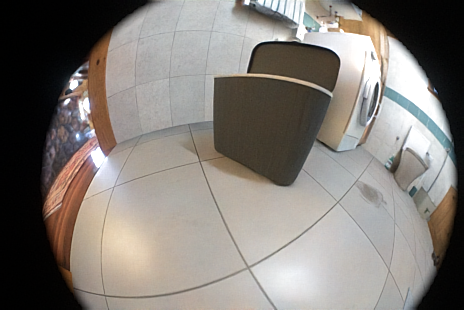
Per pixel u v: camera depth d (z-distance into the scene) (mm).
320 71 196
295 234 203
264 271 150
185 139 434
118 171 245
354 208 271
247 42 358
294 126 190
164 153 344
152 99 383
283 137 215
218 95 238
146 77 275
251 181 296
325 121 571
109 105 222
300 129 189
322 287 125
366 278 115
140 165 282
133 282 82
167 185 245
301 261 164
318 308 96
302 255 173
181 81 405
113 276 65
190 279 123
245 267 152
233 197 251
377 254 153
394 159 816
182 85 425
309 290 124
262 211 235
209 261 151
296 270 152
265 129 228
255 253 171
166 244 152
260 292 125
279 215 232
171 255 142
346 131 477
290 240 194
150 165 289
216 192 254
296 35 305
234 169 322
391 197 374
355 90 320
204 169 306
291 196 276
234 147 307
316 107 154
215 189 260
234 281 134
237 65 468
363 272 129
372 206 289
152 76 293
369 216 252
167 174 272
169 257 138
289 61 223
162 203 208
